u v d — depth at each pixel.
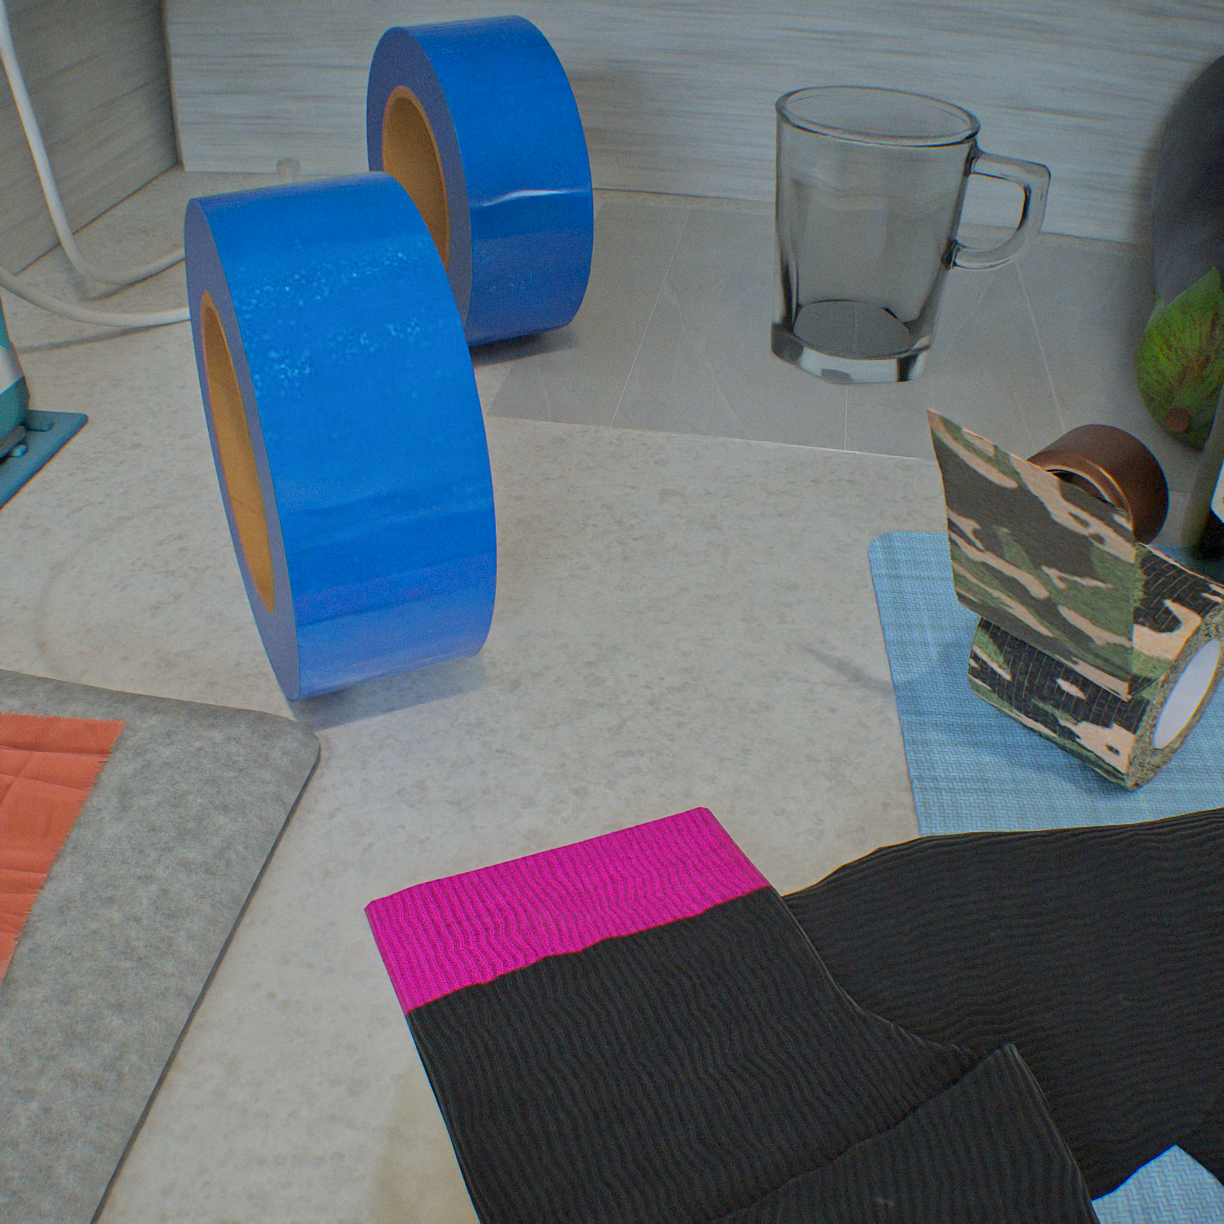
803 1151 0.235
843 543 0.419
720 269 0.613
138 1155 0.236
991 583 0.286
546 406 0.493
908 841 0.293
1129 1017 0.256
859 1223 0.219
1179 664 0.289
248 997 0.270
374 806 0.319
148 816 0.298
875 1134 0.237
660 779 0.329
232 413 0.364
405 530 0.286
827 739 0.342
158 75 0.721
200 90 0.717
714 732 0.344
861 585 0.400
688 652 0.372
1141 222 0.664
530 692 0.356
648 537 0.420
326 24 0.683
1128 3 0.599
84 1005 0.253
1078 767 0.329
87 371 0.521
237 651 0.369
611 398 0.499
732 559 0.411
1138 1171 0.232
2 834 0.289
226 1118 0.245
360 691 0.355
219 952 0.272
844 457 0.466
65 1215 0.215
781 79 0.659
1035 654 0.309
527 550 0.413
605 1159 0.233
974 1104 0.232
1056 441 0.392
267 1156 0.238
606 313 0.566
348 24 0.681
